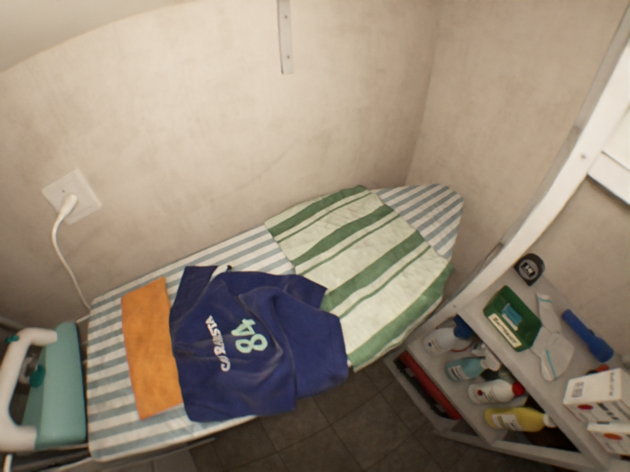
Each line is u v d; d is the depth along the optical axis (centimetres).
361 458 57.5
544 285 34.5
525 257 35.9
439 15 36.1
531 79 26.6
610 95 6.7
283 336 26.6
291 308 29.6
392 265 38.0
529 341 24.5
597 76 13.3
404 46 39.1
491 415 34.5
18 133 10.9
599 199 21.2
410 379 73.5
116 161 24.4
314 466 55.4
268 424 70.3
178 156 30.9
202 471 47.2
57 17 5.9
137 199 30.3
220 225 45.0
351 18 29.8
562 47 17.4
